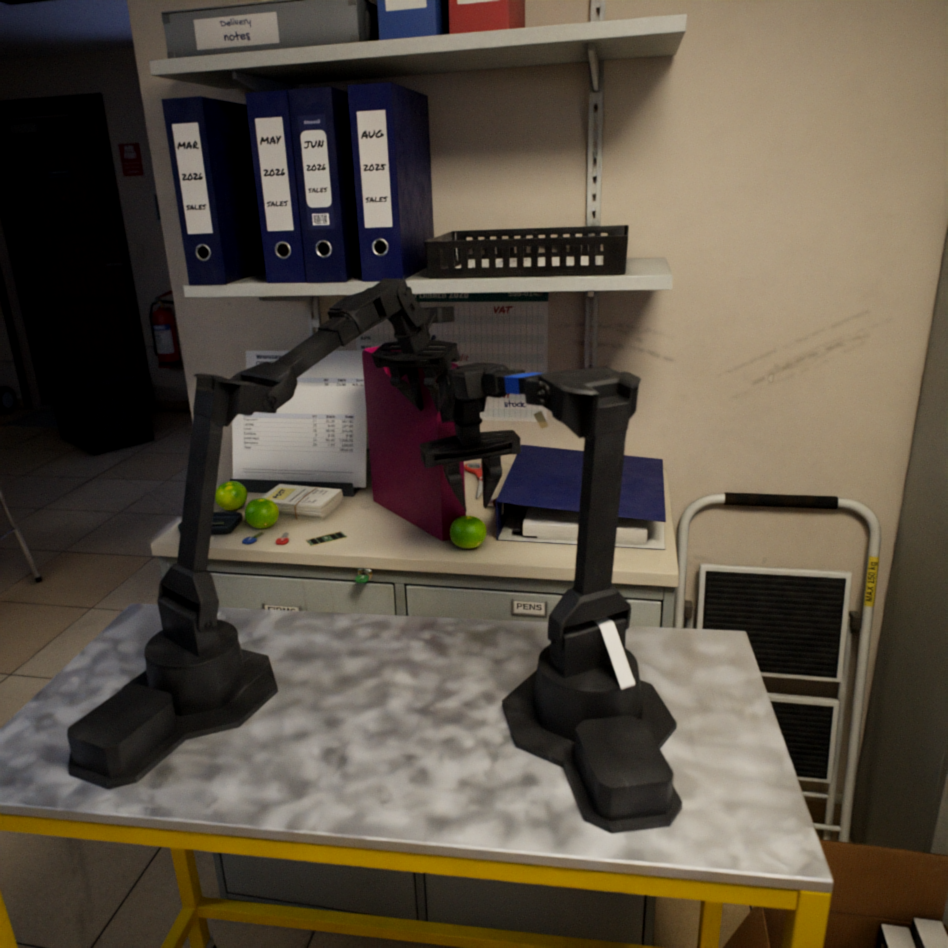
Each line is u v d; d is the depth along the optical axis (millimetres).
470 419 1222
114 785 969
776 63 1461
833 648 1753
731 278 1603
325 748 1021
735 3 1443
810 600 1742
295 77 1529
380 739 1032
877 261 1537
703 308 1633
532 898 1617
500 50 1315
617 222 1612
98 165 5646
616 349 1699
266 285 1499
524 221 1649
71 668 1219
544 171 1608
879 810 1744
